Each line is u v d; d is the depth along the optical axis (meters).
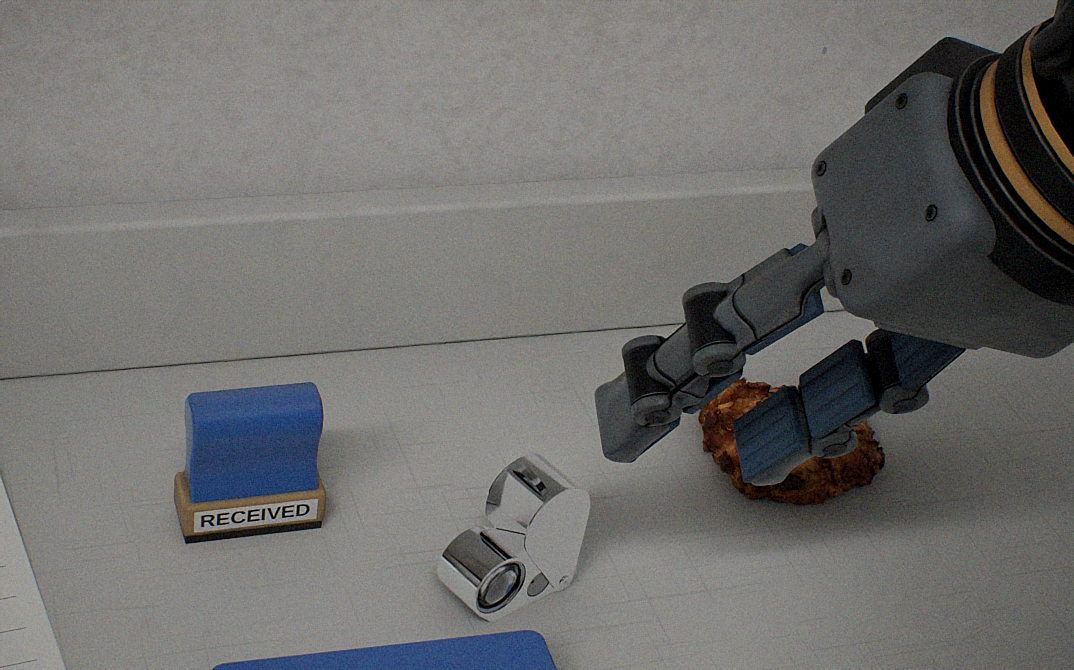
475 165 0.787
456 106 0.768
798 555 0.713
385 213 0.751
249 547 0.678
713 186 0.800
